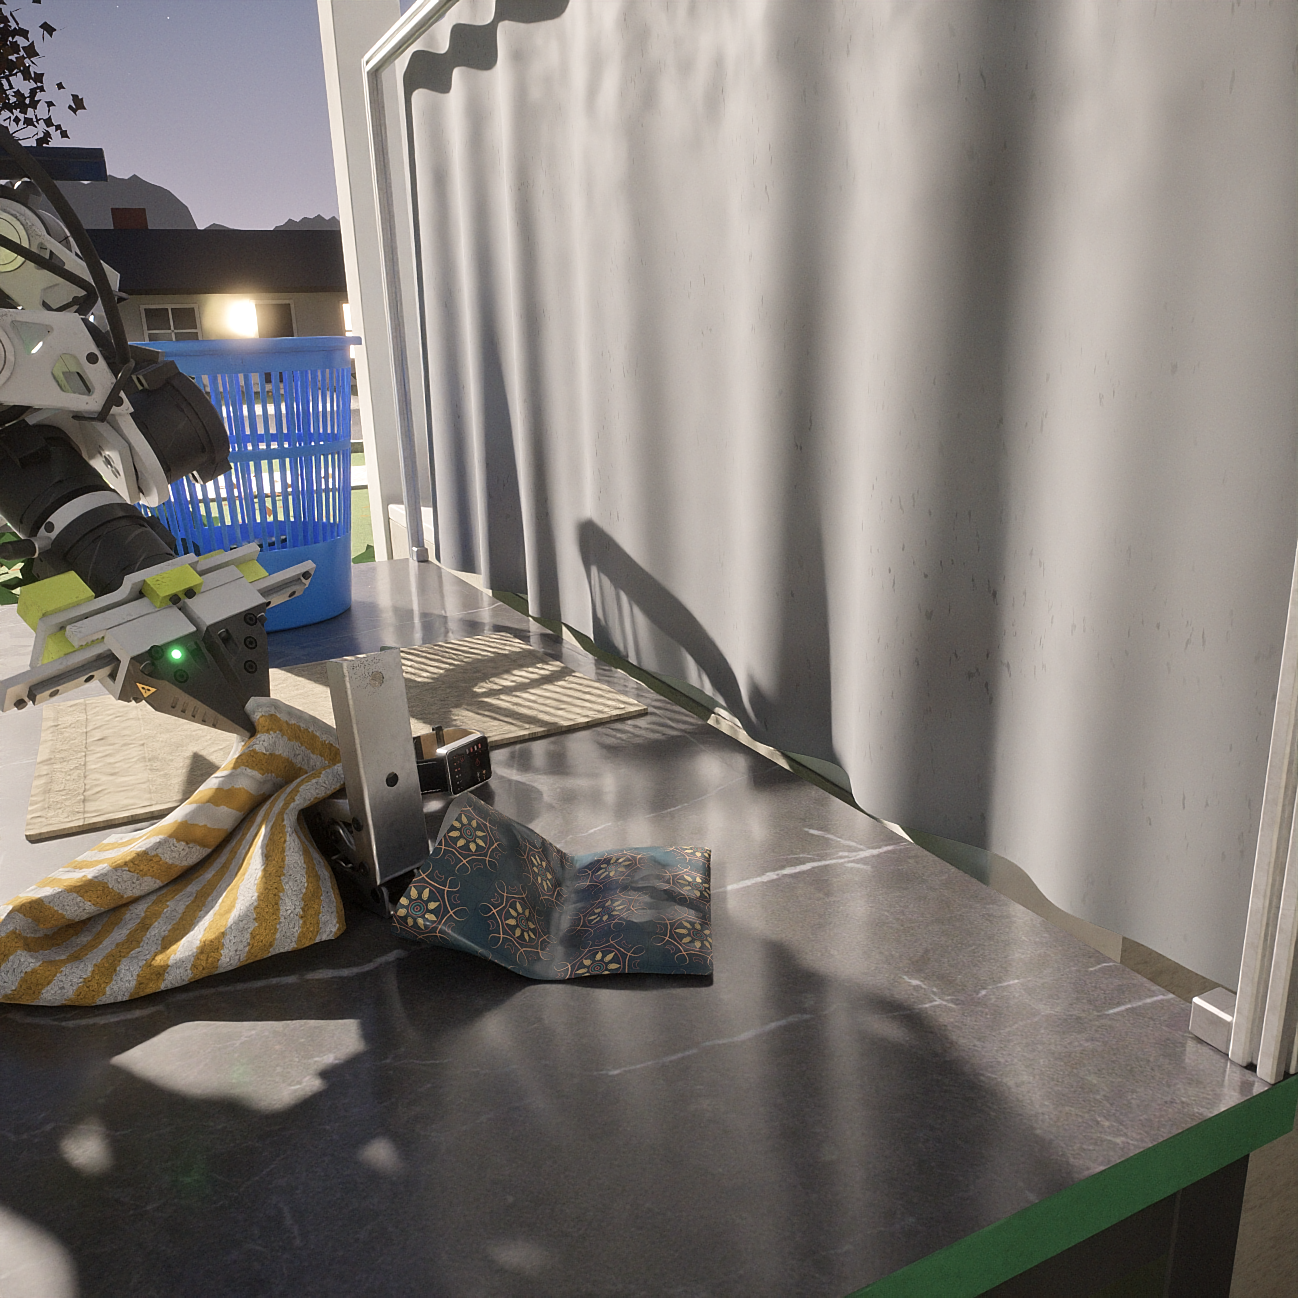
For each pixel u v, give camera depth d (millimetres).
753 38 698
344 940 567
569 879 620
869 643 672
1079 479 528
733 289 786
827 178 669
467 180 1220
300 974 538
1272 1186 886
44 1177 410
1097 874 550
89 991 510
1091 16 492
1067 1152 405
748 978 522
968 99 546
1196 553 475
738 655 854
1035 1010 490
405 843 587
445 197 1316
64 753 836
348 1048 480
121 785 770
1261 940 431
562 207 1029
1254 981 436
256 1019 503
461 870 546
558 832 683
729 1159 408
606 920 559
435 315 1384
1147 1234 439
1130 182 473
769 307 724
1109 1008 489
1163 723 505
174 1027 499
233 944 526
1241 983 441
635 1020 493
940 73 554
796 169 684
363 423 2145
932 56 556
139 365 815
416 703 924
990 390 574
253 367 1090
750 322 750
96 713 927
